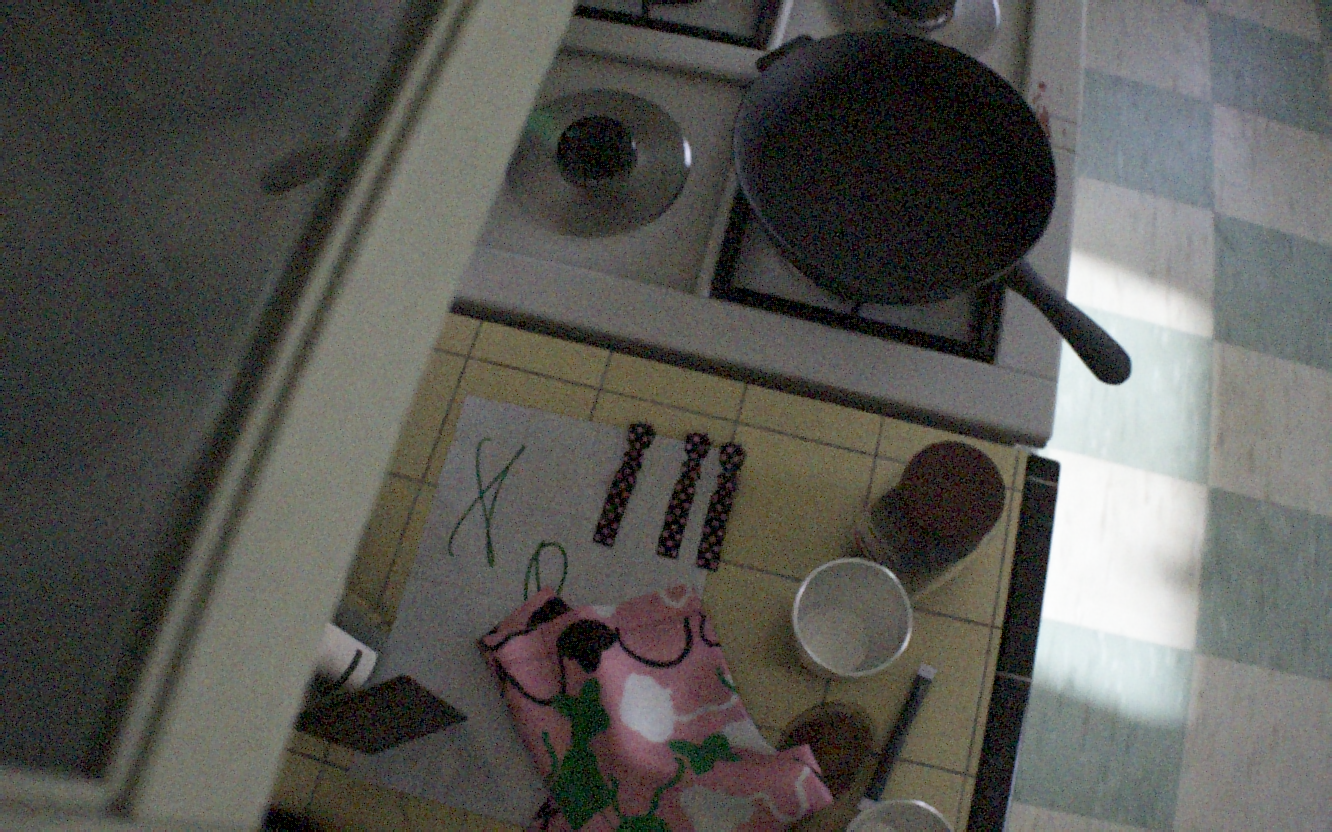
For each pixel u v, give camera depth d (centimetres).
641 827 64.4
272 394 18.1
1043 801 149.6
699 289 82.0
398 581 72.9
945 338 79.9
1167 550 165.3
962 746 67.7
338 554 22.0
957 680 69.5
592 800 64.6
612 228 85.6
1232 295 185.0
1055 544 166.2
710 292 82.4
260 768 20.1
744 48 92.1
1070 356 180.1
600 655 68.2
